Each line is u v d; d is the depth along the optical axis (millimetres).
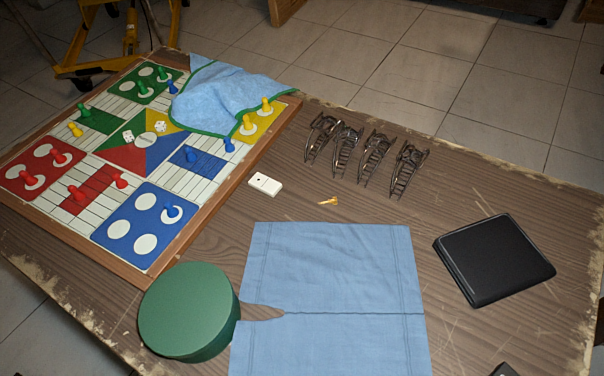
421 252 446
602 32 1438
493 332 383
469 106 1220
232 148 553
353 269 436
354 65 1412
